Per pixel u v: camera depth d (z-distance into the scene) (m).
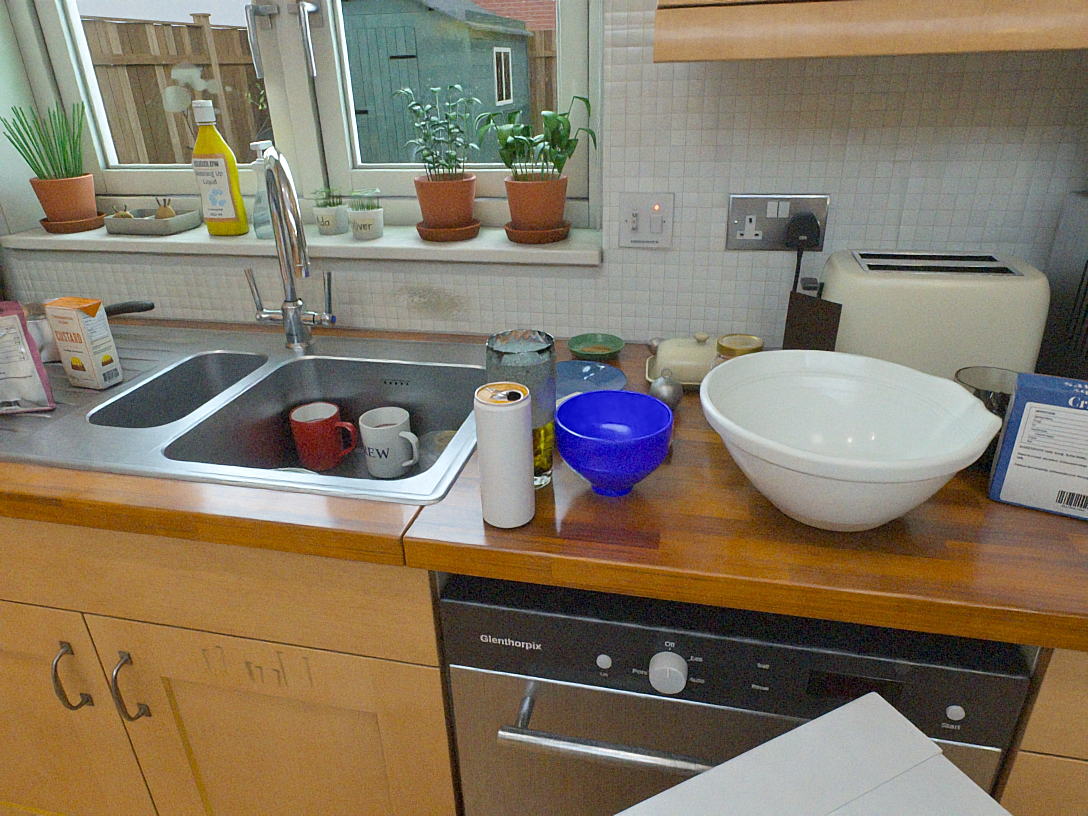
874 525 0.721
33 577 0.943
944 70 0.990
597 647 0.783
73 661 1.000
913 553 0.703
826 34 0.724
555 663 0.806
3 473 0.899
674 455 0.892
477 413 0.715
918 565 0.687
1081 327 0.900
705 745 0.813
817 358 0.863
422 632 0.827
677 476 0.846
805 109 1.047
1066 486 0.738
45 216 1.530
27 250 1.464
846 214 1.093
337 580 0.822
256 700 0.958
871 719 0.574
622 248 1.191
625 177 1.142
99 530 0.876
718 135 1.087
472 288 1.279
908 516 0.760
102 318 1.121
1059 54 0.954
